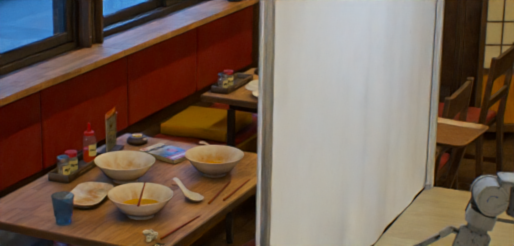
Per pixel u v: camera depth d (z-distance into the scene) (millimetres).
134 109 5480
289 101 2726
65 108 4944
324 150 3016
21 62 4755
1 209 3876
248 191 4091
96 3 5144
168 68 5732
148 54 5533
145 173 4238
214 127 5548
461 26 7156
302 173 2872
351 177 3257
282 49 2655
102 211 3873
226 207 3939
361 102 3234
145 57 5510
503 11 6809
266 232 2637
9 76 4631
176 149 4452
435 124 3915
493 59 5571
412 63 3651
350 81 3144
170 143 4577
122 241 3634
